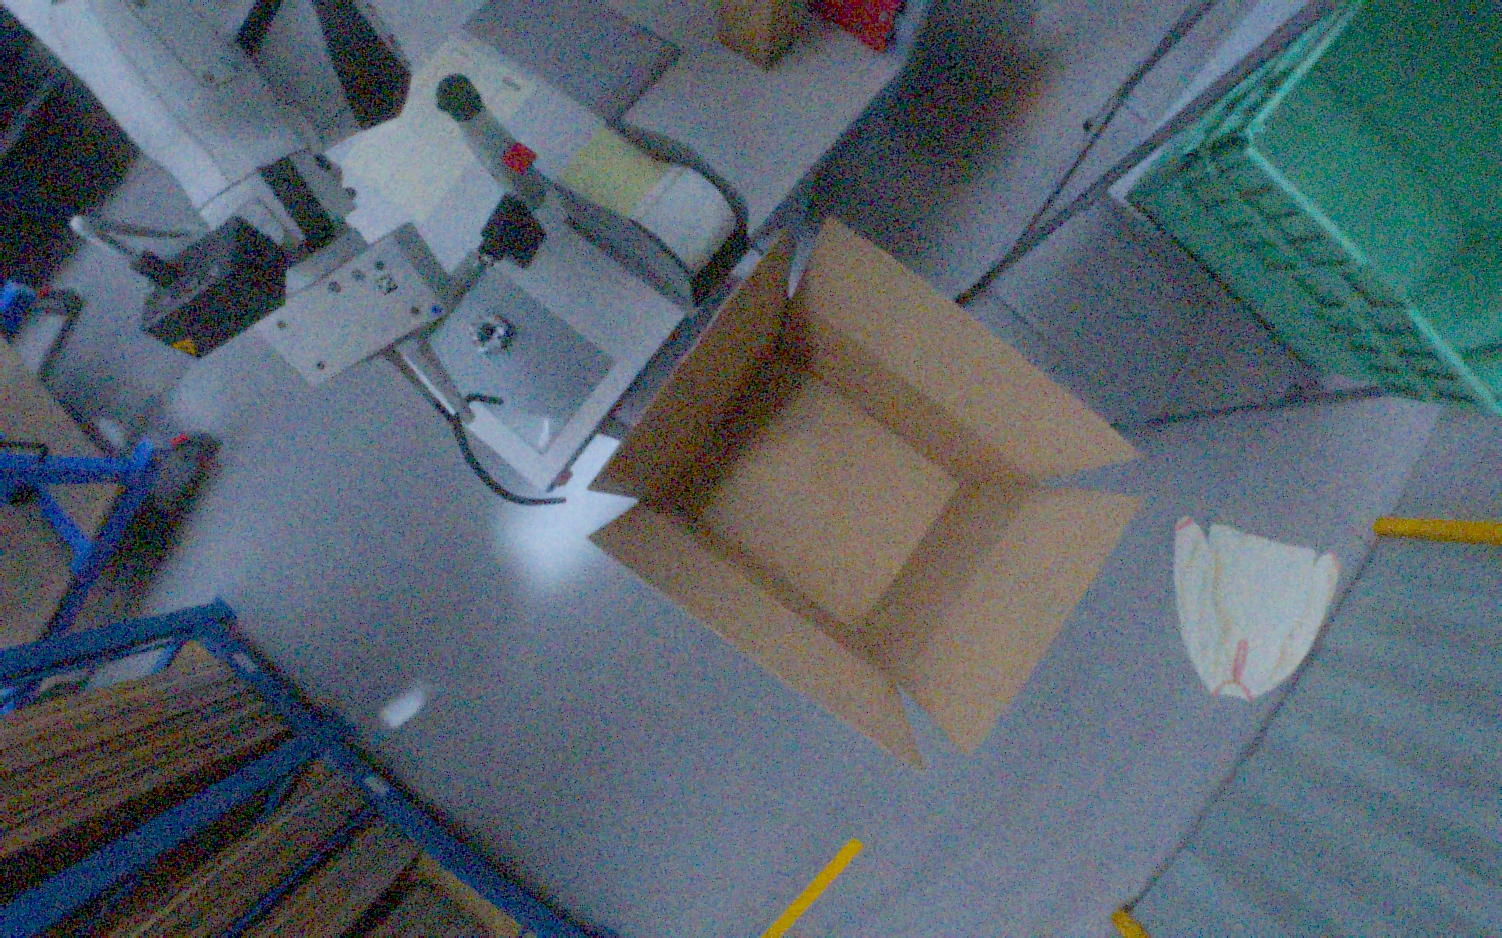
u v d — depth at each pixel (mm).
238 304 218
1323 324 692
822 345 856
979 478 926
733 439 1037
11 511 1251
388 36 316
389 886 1252
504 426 603
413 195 612
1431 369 583
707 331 563
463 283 609
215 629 1373
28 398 1265
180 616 1312
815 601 1027
